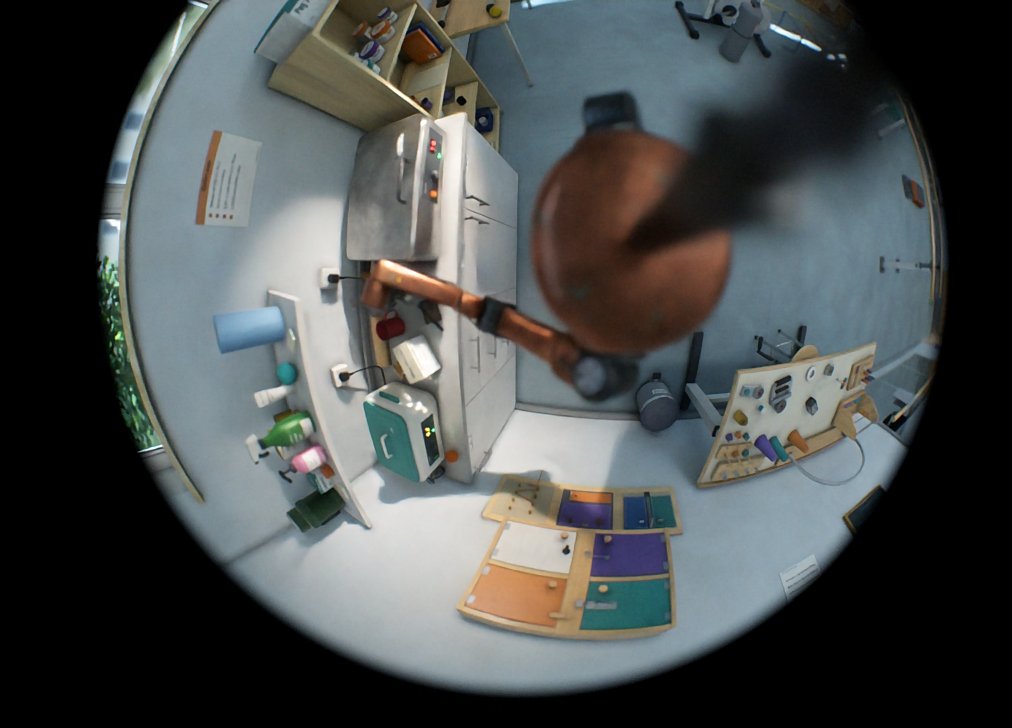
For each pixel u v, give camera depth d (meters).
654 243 0.202
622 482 0.902
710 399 1.147
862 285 0.819
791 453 0.534
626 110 0.360
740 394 0.690
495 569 0.396
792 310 1.155
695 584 0.221
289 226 0.650
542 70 1.638
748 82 1.147
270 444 0.342
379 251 0.772
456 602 0.286
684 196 0.088
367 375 0.995
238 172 0.412
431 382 0.931
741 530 0.361
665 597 0.189
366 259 0.793
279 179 0.580
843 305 0.933
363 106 0.737
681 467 0.904
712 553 0.328
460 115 0.865
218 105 0.253
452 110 1.359
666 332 0.322
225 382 0.351
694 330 0.319
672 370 1.453
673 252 0.314
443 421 0.926
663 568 0.308
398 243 0.746
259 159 0.482
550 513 0.743
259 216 0.523
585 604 0.240
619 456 1.106
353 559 0.340
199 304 0.303
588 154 0.354
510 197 1.498
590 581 0.332
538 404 1.720
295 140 0.609
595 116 0.396
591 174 0.351
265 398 0.426
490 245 1.225
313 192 0.738
